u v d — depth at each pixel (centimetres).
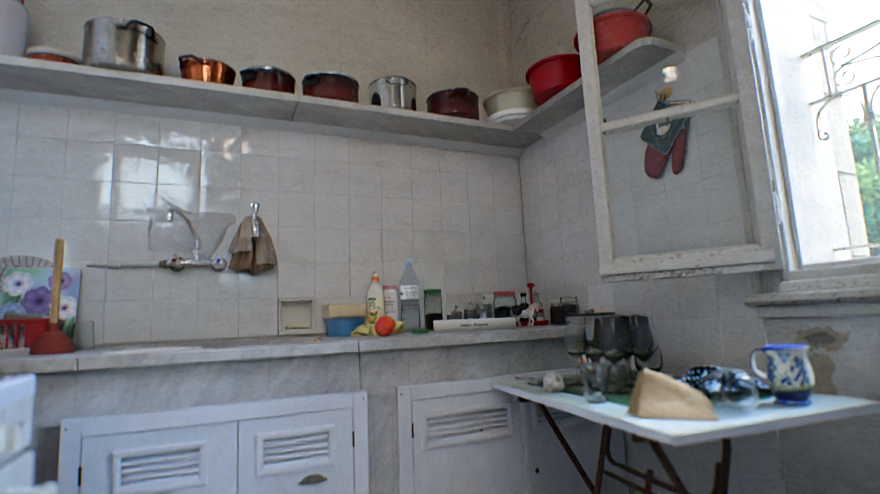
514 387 147.8
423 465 151.3
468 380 162.0
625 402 115.0
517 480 163.9
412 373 156.5
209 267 189.7
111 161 181.0
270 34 214.4
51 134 174.2
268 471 132.4
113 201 179.4
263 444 133.2
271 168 205.3
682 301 164.2
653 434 89.2
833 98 148.0
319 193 212.2
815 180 149.0
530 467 166.7
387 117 208.0
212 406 129.9
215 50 203.5
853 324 118.6
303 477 136.5
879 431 113.0
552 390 134.2
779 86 141.6
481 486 158.2
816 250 143.5
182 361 126.7
